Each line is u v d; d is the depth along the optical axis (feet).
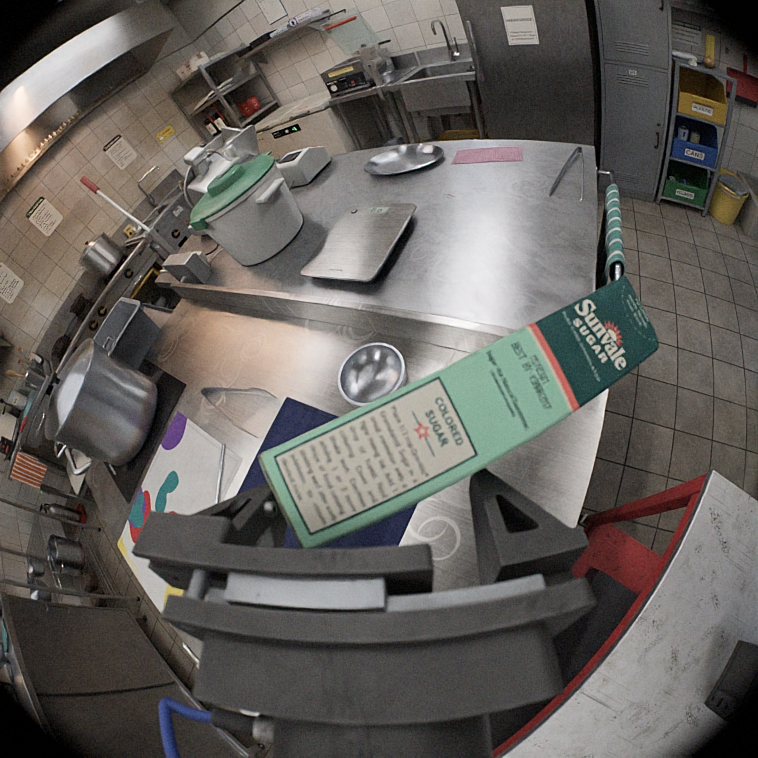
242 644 0.175
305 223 2.814
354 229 2.299
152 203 7.151
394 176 2.724
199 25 5.126
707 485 0.879
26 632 1.711
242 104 7.203
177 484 1.863
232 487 1.705
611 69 3.017
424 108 5.153
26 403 4.999
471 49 3.545
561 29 2.566
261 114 8.381
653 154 3.920
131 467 2.116
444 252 2.001
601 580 2.053
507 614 0.176
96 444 1.803
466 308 1.736
